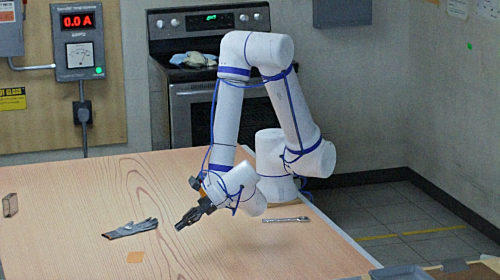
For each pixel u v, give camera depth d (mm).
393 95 7733
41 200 5123
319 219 4787
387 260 6488
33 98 7057
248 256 4400
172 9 6922
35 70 7019
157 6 7148
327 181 7750
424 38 7417
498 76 6486
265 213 4878
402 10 7602
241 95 4543
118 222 4814
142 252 4466
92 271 4291
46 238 4648
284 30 7412
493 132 6610
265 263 4326
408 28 7645
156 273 4257
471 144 6902
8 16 6773
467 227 6976
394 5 7578
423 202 7449
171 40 6967
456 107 7054
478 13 6647
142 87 7247
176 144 6519
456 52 6980
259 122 7202
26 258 4438
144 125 7311
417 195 7590
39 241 4616
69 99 7119
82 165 5635
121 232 4668
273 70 4489
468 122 6913
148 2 7126
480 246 6663
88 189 5261
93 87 7142
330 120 7652
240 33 4521
